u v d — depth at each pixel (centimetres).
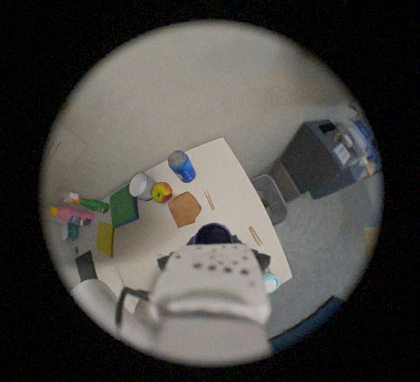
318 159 53.7
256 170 102.5
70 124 11.9
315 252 93.9
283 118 45.7
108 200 43.9
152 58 11.8
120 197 39.5
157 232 36.6
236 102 32.1
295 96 32.1
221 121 38.7
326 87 24.2
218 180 39.9
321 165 52.9
